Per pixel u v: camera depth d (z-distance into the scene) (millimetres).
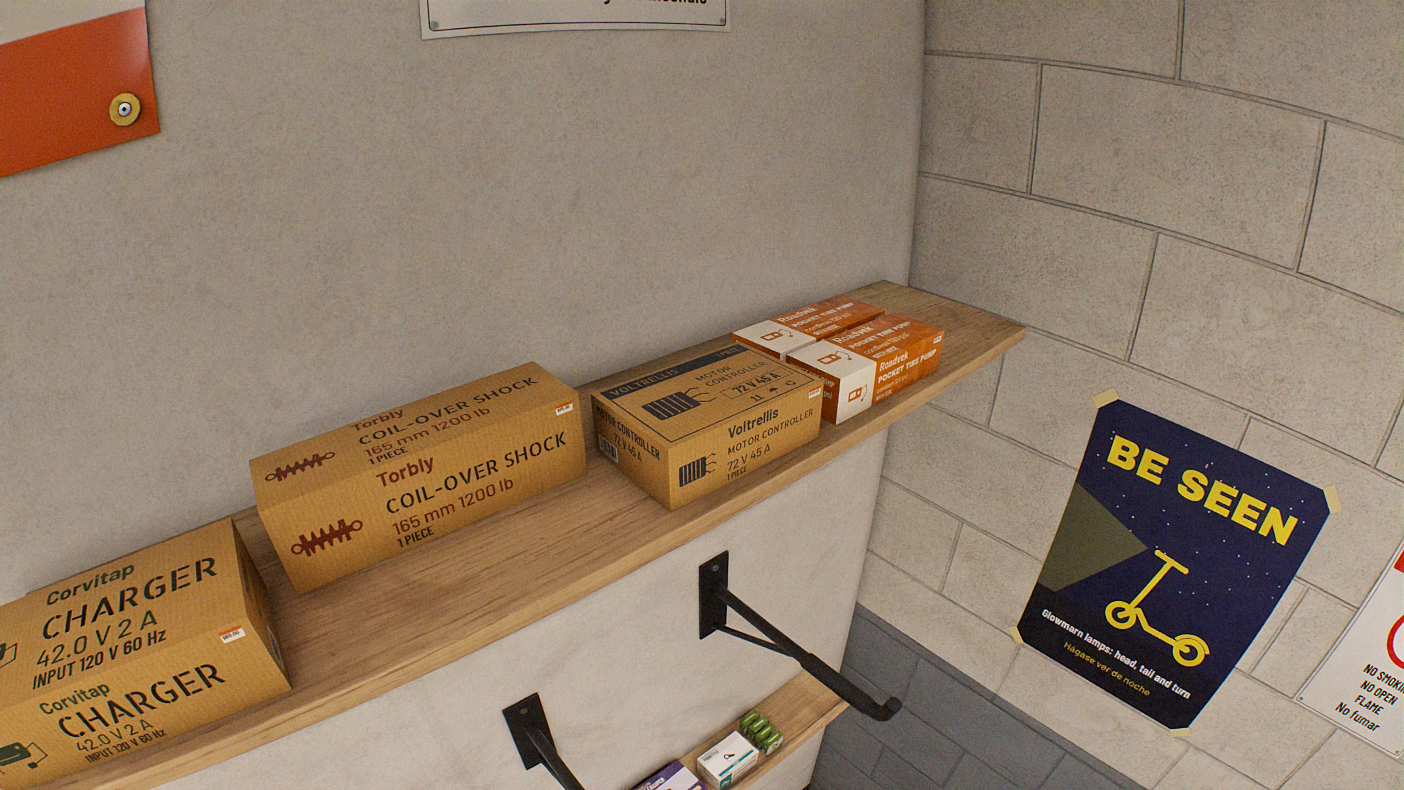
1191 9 539
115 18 299
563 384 530
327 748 645
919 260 1030
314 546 411
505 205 574
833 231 886
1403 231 406
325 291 495
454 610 410
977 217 915
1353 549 528
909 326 699
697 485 512
